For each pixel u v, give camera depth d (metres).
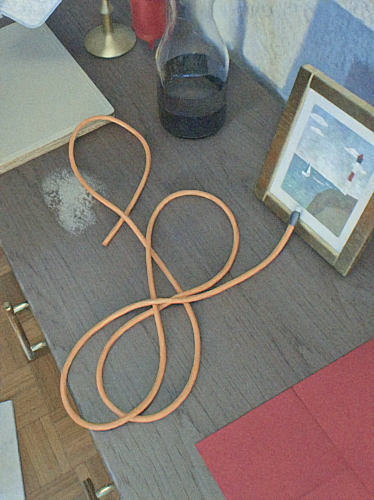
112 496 1.328
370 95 0.765
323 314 0.702
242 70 0.979
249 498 0.593
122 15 1.116
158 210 0.820
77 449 1.400
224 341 0.698
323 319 0.698
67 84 0.990
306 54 0.850
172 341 0.706
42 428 1.441
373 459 0.600
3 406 1.475
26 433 1.439
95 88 0.975
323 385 0.651
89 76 1.021
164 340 0.703
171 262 0.773
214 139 0.894
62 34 1.105
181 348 0.699
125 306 0.743
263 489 0.596
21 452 1.413
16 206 0.866
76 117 0.938
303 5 0.812
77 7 1.151
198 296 0.729
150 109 0.952
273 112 0.912
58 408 1.466
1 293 1.690
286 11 0.851
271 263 0.752
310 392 0.648
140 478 0.619
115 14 1.121
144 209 0.831
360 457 0.602
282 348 0.683
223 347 0.693
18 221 0.848
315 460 0.606
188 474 0.615
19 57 1.051
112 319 0.729
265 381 0.663
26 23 0.933
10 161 0.901
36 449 1.412
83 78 0.994
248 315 0.714
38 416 1.460
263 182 0.795
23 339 0.894
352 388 0.645
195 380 0.674
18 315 1.639
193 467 0.618
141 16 0.960
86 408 0.671
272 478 0.601
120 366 0.696
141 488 0.613
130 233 0.810
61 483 1.359
